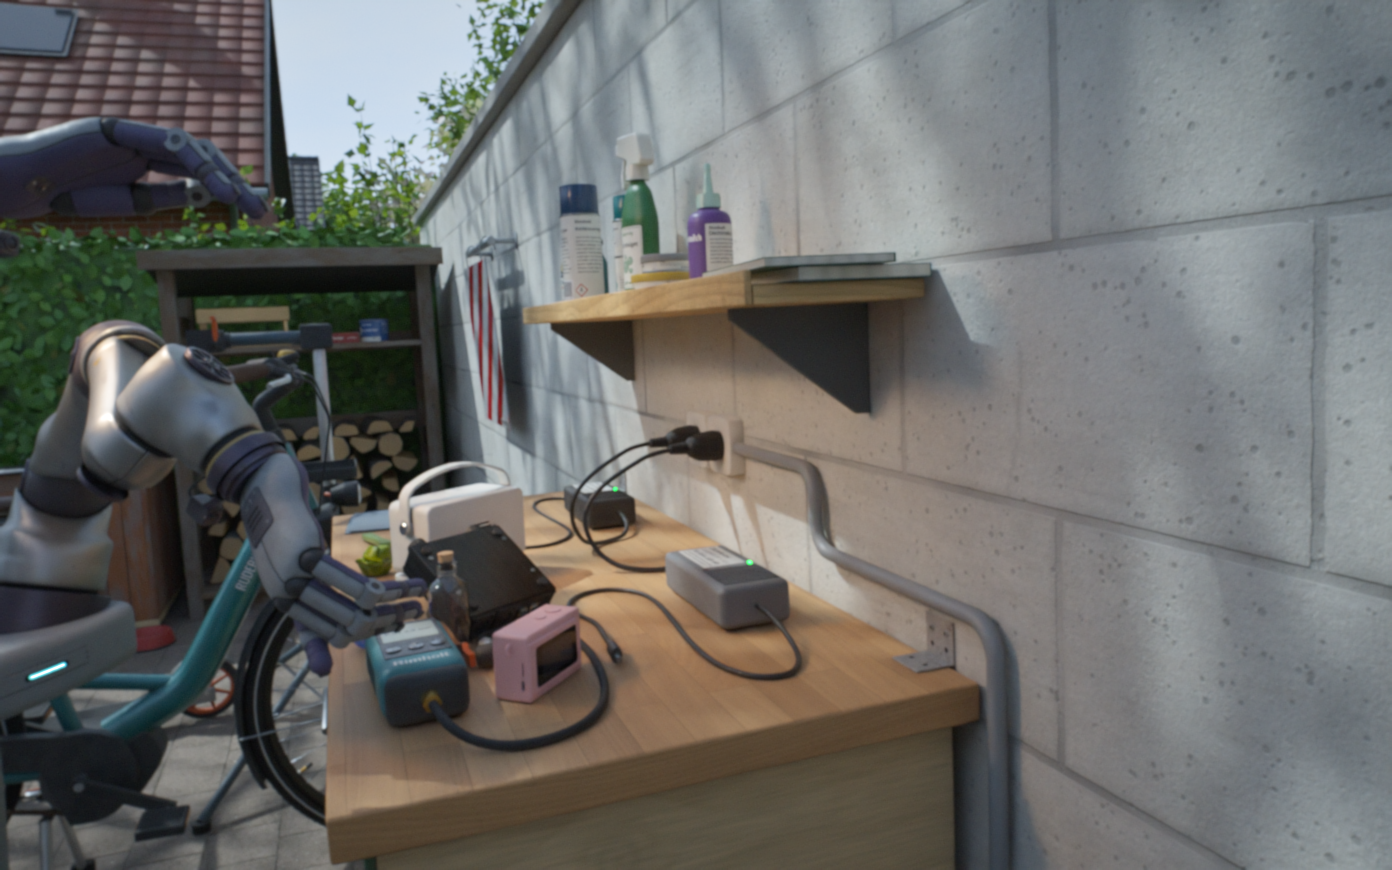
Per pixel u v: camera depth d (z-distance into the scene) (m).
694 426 1.342
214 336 2.483
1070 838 0.716
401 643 0.829
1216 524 0.575
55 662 1.128
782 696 0.788
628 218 1.302
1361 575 0.493
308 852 2.116
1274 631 0.543
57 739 1.845
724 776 0.721
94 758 1.870
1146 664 0.635
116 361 0.865
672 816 0.730
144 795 1.872
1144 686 0.638
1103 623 0.669
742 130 1.177
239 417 0.761
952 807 0.823
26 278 4.236
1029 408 0.724
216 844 2.162
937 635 0.857
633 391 1.704
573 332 1.640
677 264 1.171
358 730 0.761
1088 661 0.686
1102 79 0.633
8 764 1.820
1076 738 0.703
